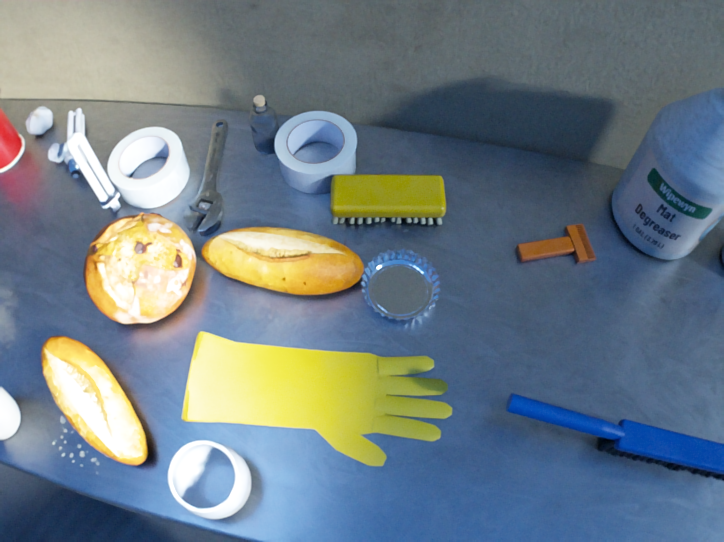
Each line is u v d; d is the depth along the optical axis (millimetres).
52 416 647
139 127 857
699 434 635
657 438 574
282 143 775
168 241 670
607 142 819
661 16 590
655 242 717
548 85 746
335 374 675
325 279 684
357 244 759
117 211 784
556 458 630
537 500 608
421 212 732
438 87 795
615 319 710
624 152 829
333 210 731
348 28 724
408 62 762
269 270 682
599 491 610
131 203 779
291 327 706
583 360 685
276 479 622
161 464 626
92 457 626
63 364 618
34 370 674
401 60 761
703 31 587
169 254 668
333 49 763
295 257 677
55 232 770
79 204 791
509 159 825
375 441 643
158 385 670
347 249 703
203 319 710
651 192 667
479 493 614
